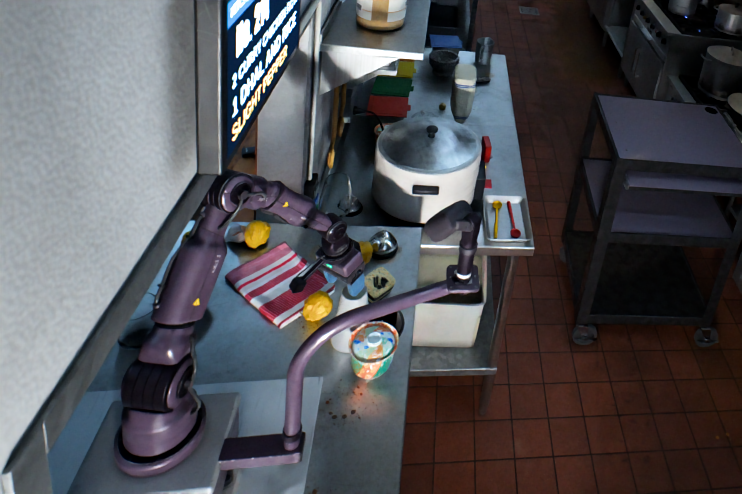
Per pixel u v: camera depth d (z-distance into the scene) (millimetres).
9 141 475
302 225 1256
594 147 4463
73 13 539
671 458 2415
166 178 787
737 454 2481
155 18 700
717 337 2939
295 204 1195
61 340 584
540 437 2397
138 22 660
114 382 1277
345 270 1320
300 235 1752
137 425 953
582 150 3053
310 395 1310
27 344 531
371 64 1848
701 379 2782
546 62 5694
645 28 5022
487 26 6250
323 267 1362
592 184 2920
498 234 2155
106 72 607
